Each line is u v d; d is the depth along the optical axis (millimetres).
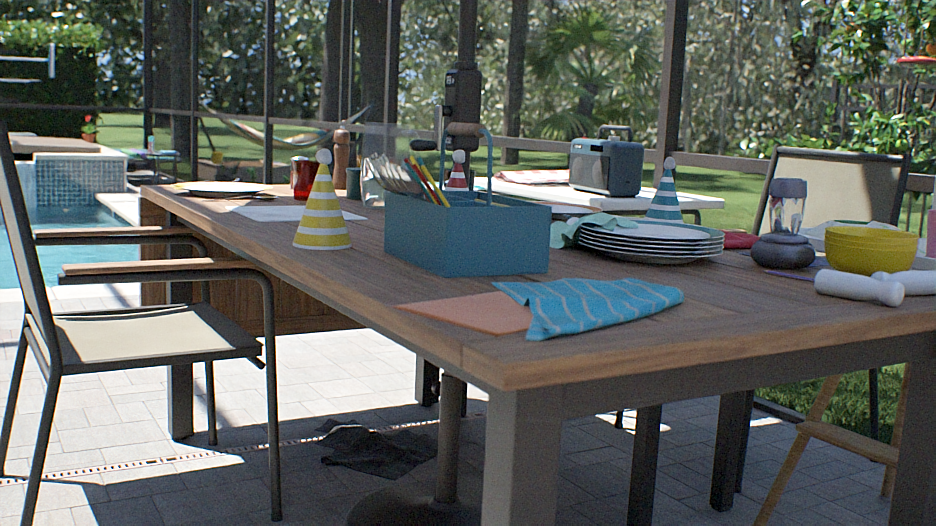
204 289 2488
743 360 1169
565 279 1317
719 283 1383
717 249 1554
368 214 2073
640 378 1081
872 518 2278
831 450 2764
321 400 3026
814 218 2812
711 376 1143
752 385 1186
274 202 2240
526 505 1000
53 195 9080
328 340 3815
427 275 1335
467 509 2054
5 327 3755
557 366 915
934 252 1639
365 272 1334
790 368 1220
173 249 2493
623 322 1084
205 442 2597
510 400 983
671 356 995
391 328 1105
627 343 980
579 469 2533
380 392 3148
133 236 2367
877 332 1183
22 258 1912
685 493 2397
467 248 1330
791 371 1223
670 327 1067
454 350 969
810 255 1537
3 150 1702
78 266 1792
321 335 3894
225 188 2456
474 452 2626
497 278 1338
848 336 1152
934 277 1346
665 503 2328
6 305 4149
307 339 3816
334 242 1537
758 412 3110
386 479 2403
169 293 2519
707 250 1556
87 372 1863
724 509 2282
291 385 3174
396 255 1488
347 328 2948
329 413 2902
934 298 1338
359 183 2385
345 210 2132
